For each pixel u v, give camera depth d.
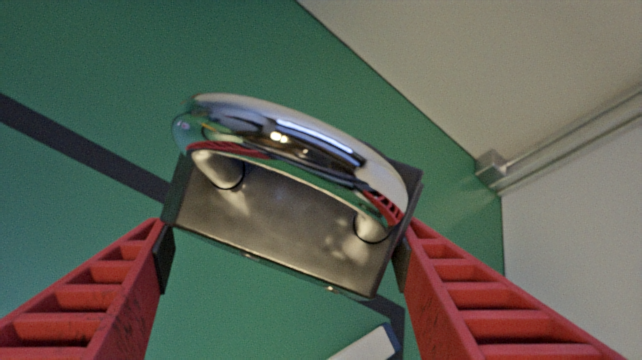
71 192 0.302
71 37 0.327
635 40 0.479
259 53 0.435
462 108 0.572
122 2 0.359
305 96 0.460
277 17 0.462
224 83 0.401
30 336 0.081
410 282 0.104
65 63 0.320
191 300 0.335
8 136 0.287
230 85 0.405
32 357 0.072
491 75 0.530
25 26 0.309
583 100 0.543
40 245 0.283
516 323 0.080
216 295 0.348
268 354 0.363
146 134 0.344
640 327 0.466
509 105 0.560
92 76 0.330
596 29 0.474
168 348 0.316
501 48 0.503
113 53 0.344
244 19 0.434
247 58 0.424
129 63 0.350
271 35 0.451
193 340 0.329
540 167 0.606
